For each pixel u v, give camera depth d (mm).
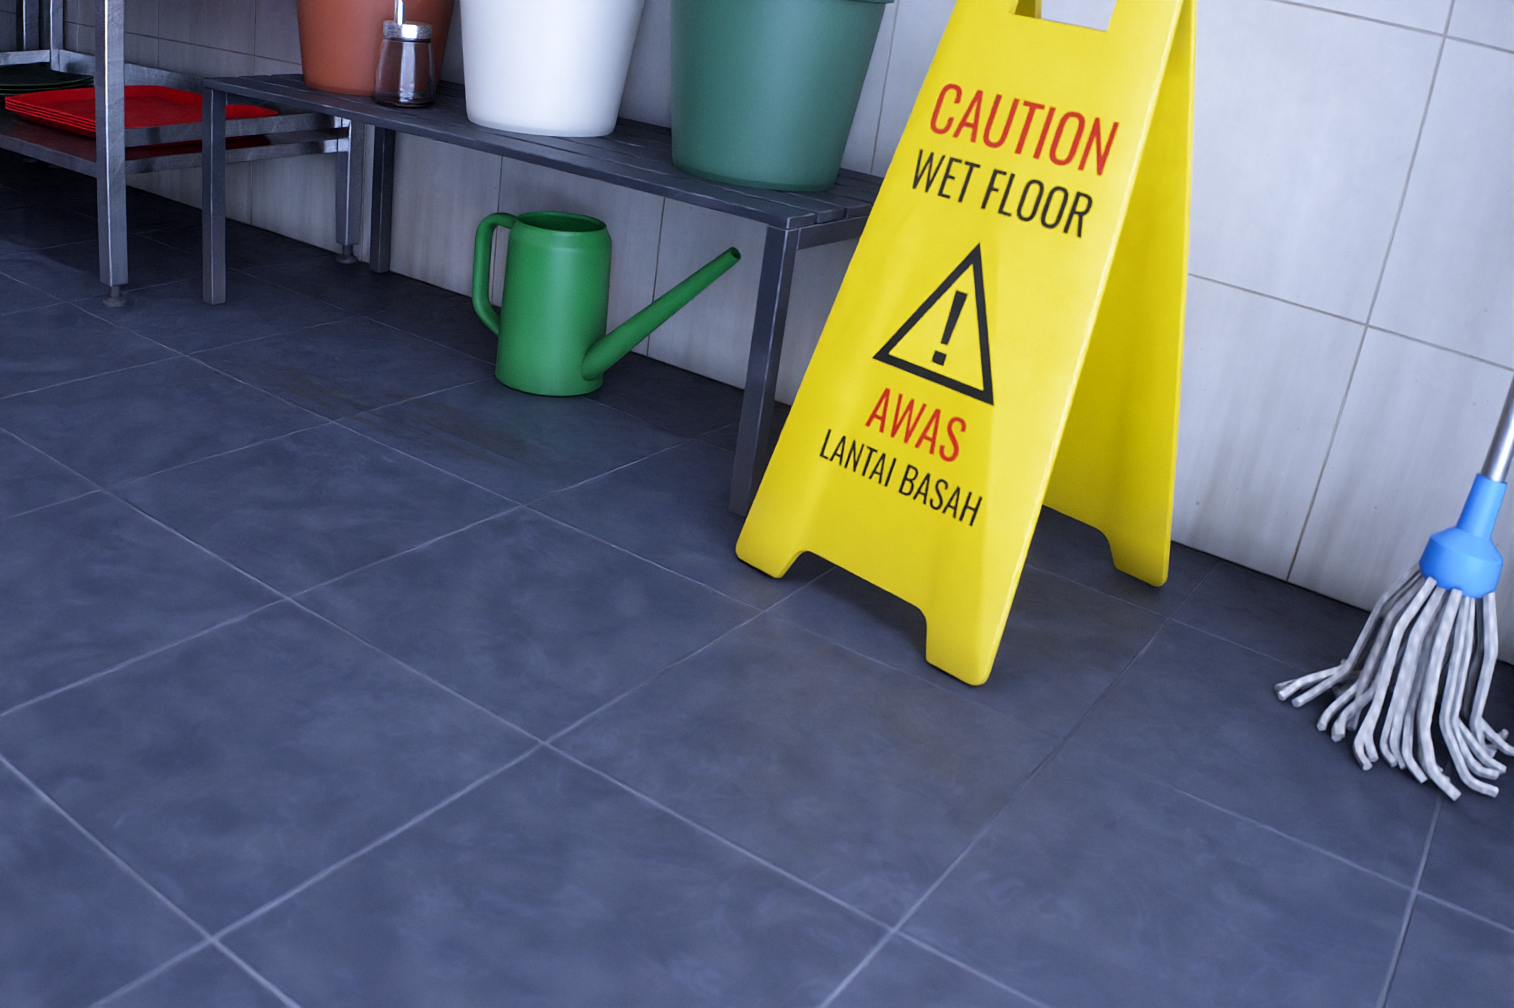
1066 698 1123
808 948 802
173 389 1506
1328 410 1334
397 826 856
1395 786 1051
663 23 1660
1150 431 1265
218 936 740
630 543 1290
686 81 1351
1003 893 873
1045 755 1036
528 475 1409
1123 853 929
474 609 1132
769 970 780
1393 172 1228
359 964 737
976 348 1121
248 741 915
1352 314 1292
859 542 1193
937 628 1139
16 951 697
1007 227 1104
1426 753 1057
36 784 833
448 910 790
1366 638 1137
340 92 1668
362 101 1621
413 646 1064
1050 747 1048
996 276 1110
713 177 1375
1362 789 1041
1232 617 1312
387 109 1588
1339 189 1263
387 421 1497
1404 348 1271
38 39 2477
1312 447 1355
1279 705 1156
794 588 1248
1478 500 1050
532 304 1593
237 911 760
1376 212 1249
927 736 1041
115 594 1070
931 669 1140
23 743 870
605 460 1474
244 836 823
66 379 1494
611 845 870
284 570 1149
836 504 1211
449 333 1822
